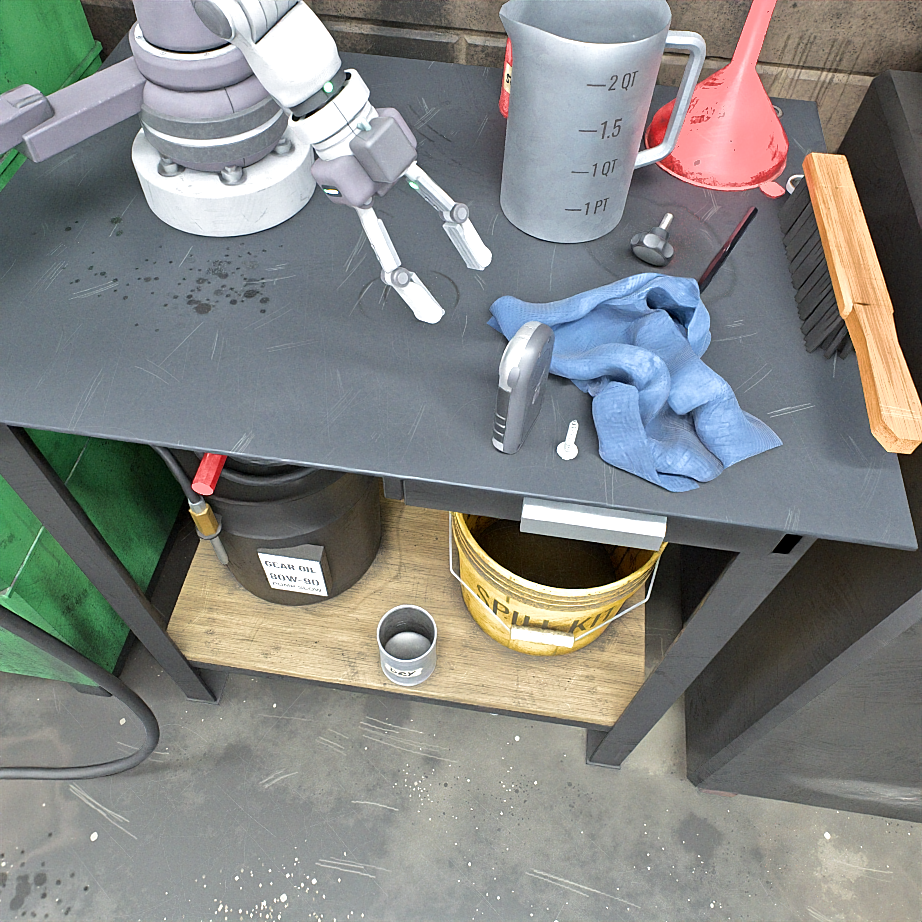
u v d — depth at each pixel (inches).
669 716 53.20
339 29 38.84
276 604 47.90
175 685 53.45
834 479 23.01
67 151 31.29
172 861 47.22
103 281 26.99
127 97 25.29
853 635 28.47
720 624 31.17
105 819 48.46
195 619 47.18
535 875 47.35
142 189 30.01
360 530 44.37
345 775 50.37
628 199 30.53
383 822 48.82
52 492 30.27
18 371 24.52
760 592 28.47
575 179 26.47
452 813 49.24
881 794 41.98
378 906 46.16
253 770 50.39
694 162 30.71
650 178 31.37
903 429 20.85
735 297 27.45
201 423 23.53
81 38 36.35
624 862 47.90
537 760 51.27
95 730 51.56
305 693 53.39
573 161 25.89
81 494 41.82
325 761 50.84
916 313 27.11
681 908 46.55
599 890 46.98
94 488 43.09
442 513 52.04
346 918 45.75
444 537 50.98
